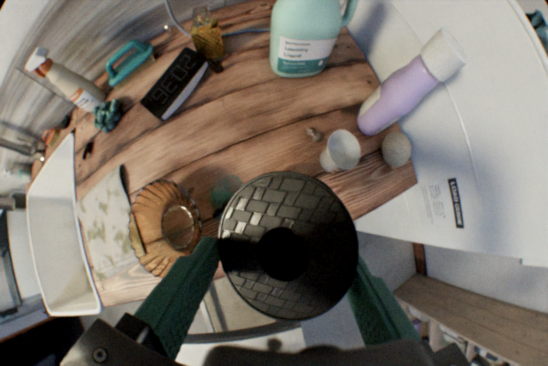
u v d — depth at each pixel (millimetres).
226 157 324
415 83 183
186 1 291
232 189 321
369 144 345
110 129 308
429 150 314
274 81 343
